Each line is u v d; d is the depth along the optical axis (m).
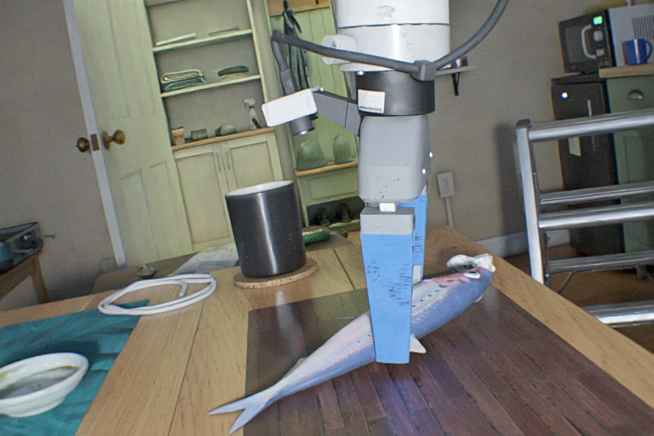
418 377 0.439
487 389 0.402
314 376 0.446
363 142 0.425
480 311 0.539
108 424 0.447
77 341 0.651
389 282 0.427
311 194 4.619
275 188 0.737
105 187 2.256
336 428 0.390
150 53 3.030
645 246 2.511
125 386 0.514
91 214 3.162
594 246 2.953
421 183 0.425
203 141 4.487
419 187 0.420
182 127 4.537
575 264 2.087
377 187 0.413
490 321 0.513
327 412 0.413
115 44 2.555
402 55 0.416
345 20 0.428
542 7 3.231
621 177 2.606
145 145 2.746
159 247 2.710
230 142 4.516
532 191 1.725
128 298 0.796
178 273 1.138
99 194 3.152
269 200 0.734
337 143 4.618
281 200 0.741
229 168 4.504
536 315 0.508
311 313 0.616
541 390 0.386
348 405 0.417
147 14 4.603
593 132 1.719
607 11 2.596
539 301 0.537
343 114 0.457
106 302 0.771
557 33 3.258
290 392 0.440
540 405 0.369
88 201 3.151
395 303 0.433
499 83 3.266
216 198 4.569
